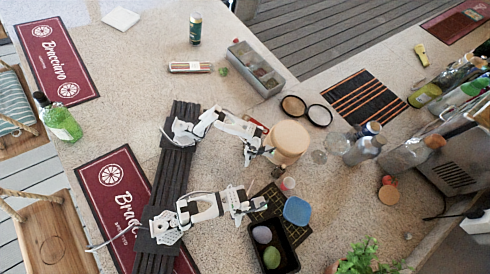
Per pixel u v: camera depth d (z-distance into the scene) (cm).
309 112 116.7
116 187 87.7
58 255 101.1
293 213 91.2
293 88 124.6
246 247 83.8
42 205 109.7
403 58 149.8
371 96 129.1
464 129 87.3
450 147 93.1
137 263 73.3
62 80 107.6
